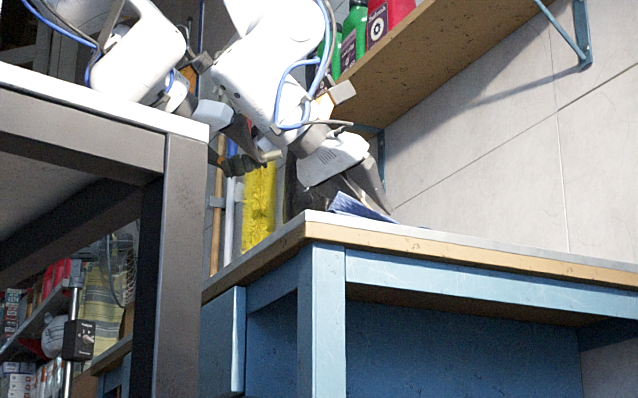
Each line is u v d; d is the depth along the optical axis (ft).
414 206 5.804
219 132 8.934
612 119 4.312
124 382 4.706
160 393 2.098
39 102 2.107
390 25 5.635
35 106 2.099
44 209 2.824
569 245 4.459
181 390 2.133
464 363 3.893
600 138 4.367
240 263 3.480
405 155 6.005
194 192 2.301
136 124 2.259
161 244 2.206
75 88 2.168
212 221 9.267
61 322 12.510
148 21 4.050
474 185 5.249
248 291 3.515
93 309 10.931
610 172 4.273
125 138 2.225
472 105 5.391
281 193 7.769
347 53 6.083
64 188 2.660
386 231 3.134
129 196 2.410
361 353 3.692
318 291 2.992
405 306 3.861
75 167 2.219
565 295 3.459
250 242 7.562
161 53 4.056
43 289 13.757
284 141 3.848
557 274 3.417
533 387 4.013
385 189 6.145
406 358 3.777
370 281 3.103
